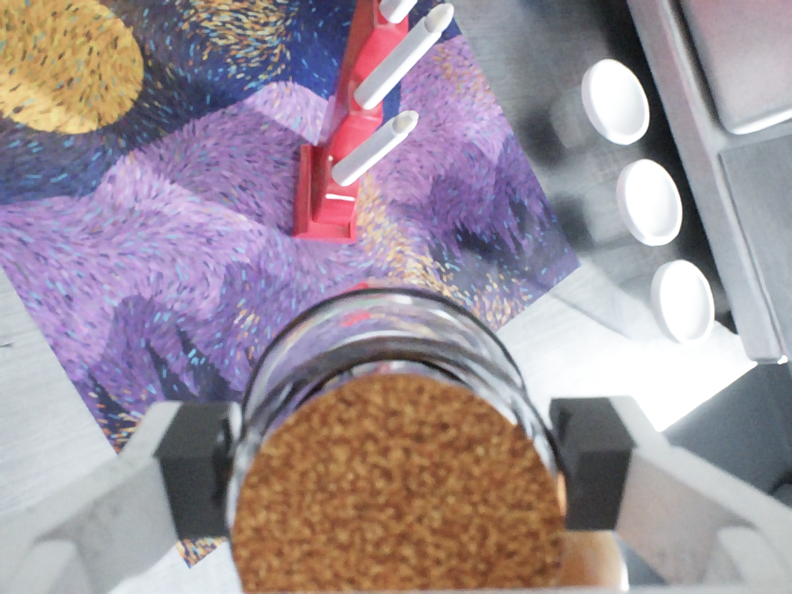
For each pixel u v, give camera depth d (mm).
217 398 345
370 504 82
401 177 438
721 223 568
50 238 317
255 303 367
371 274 411
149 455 88
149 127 353
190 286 349
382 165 431
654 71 585
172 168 356
